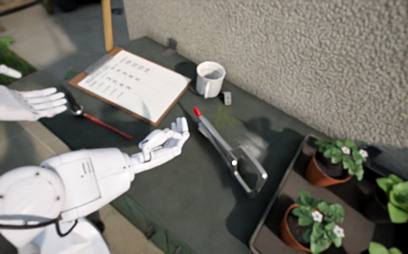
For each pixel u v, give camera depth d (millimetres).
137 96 696
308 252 483
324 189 575
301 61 598
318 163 539
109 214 1341
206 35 730
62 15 2530
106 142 596
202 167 581
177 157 591
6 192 268
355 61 523
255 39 637
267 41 620
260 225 471
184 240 476
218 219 508
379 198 501
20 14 2458
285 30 573
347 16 479
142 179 545
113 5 2773
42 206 289
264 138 657
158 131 418
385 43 469
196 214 510
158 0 758
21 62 2017
